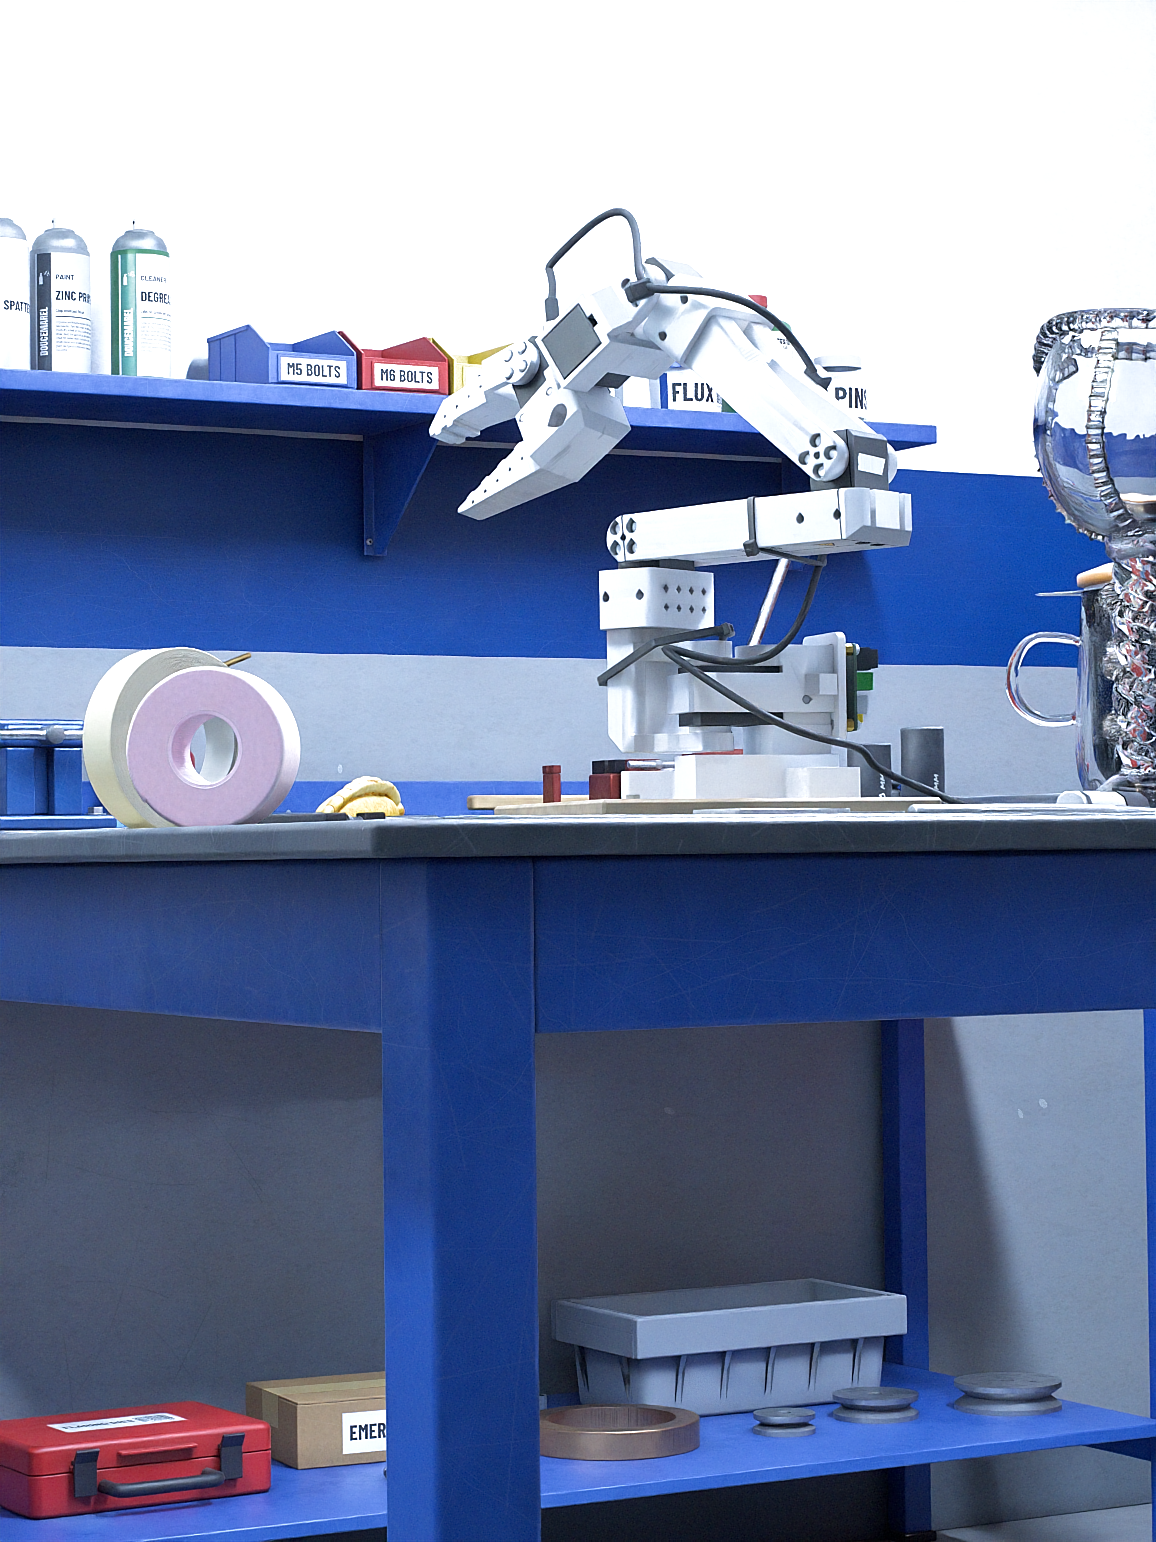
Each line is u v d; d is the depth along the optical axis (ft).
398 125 13.126
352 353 12.309
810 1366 12.833
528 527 13.351
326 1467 11.690
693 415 12.918
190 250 12.692
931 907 4.047
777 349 5.342
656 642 5.298
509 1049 3.761
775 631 13.892
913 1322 13.917
